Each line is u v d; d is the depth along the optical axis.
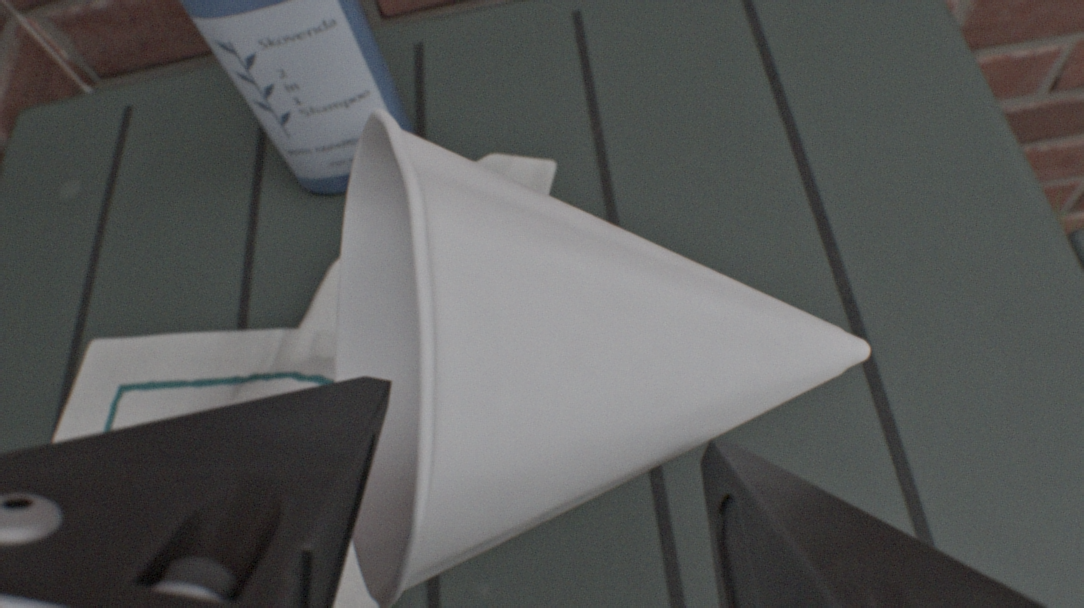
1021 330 0.298
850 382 0.301
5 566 0.052
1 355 0.382
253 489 0.072
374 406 0.100
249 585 0.056
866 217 0.333
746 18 0.400
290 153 0.362
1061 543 0.261
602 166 0.370
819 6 0.395
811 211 0.339
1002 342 0.298
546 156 0.379
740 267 0.333
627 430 0.104
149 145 0.434
